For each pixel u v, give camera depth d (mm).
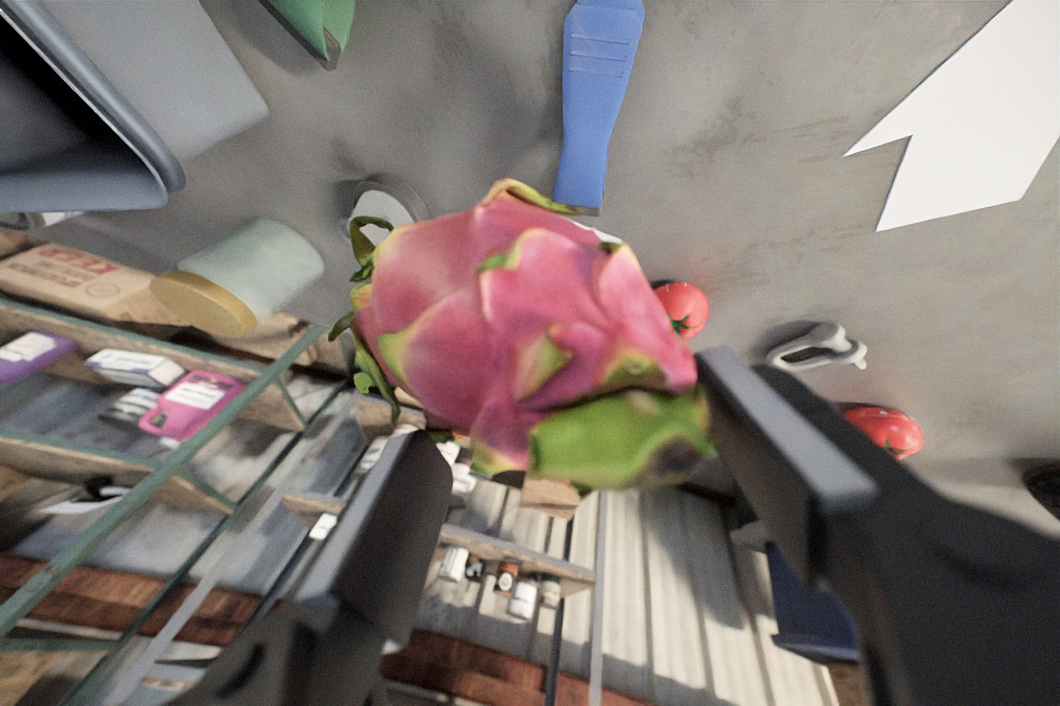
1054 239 300
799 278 351
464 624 1733
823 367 425
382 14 275
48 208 297
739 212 316
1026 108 250
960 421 448
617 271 67
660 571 2072
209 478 1844
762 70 254
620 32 215
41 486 1725
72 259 1659
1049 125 255
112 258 547
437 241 80
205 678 51
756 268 350
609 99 241
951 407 435
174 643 1512
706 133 281
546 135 301
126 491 1382
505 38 267
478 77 285
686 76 261
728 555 2234
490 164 327
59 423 1897
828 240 322
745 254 342
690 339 430
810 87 256
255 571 1670
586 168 270
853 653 1476
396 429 1530
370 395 2289
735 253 343
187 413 1404
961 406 431
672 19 244
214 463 1887
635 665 1788
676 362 60
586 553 2016
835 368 423
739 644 1964
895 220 303
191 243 491
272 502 1201
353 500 71
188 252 505
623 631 1856
